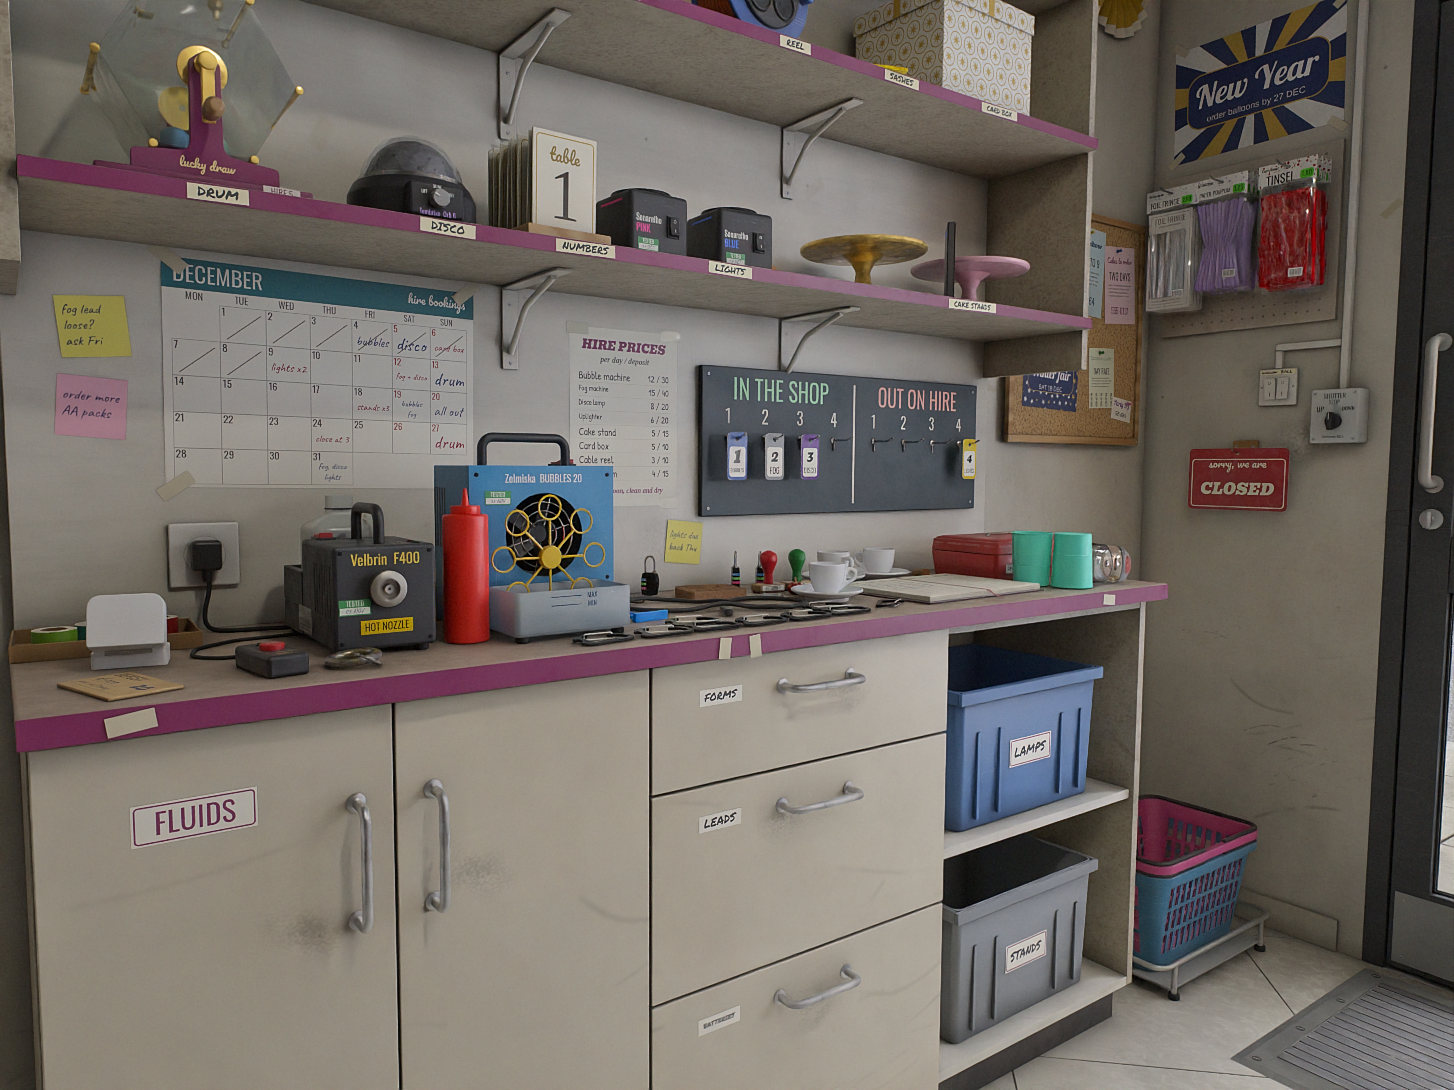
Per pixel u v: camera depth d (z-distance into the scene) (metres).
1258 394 2.422
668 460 1.753
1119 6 2.452
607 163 1.646
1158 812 2.538
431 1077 1.124
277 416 1.374
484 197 1.527
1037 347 2.107
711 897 1.342
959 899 2.177
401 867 1.088
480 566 1.229
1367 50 2.204
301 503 1.400
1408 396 2.165
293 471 1.391
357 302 1.427
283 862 1.016
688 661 1.268
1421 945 2.188
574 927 1.220
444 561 1.228
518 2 1.359
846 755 1.474
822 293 1.605
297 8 1.356
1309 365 2.326
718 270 1.460
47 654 1.113
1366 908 2.273
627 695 1.244
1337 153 2.249
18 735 0.860
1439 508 2.129
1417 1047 1.934
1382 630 2.224
